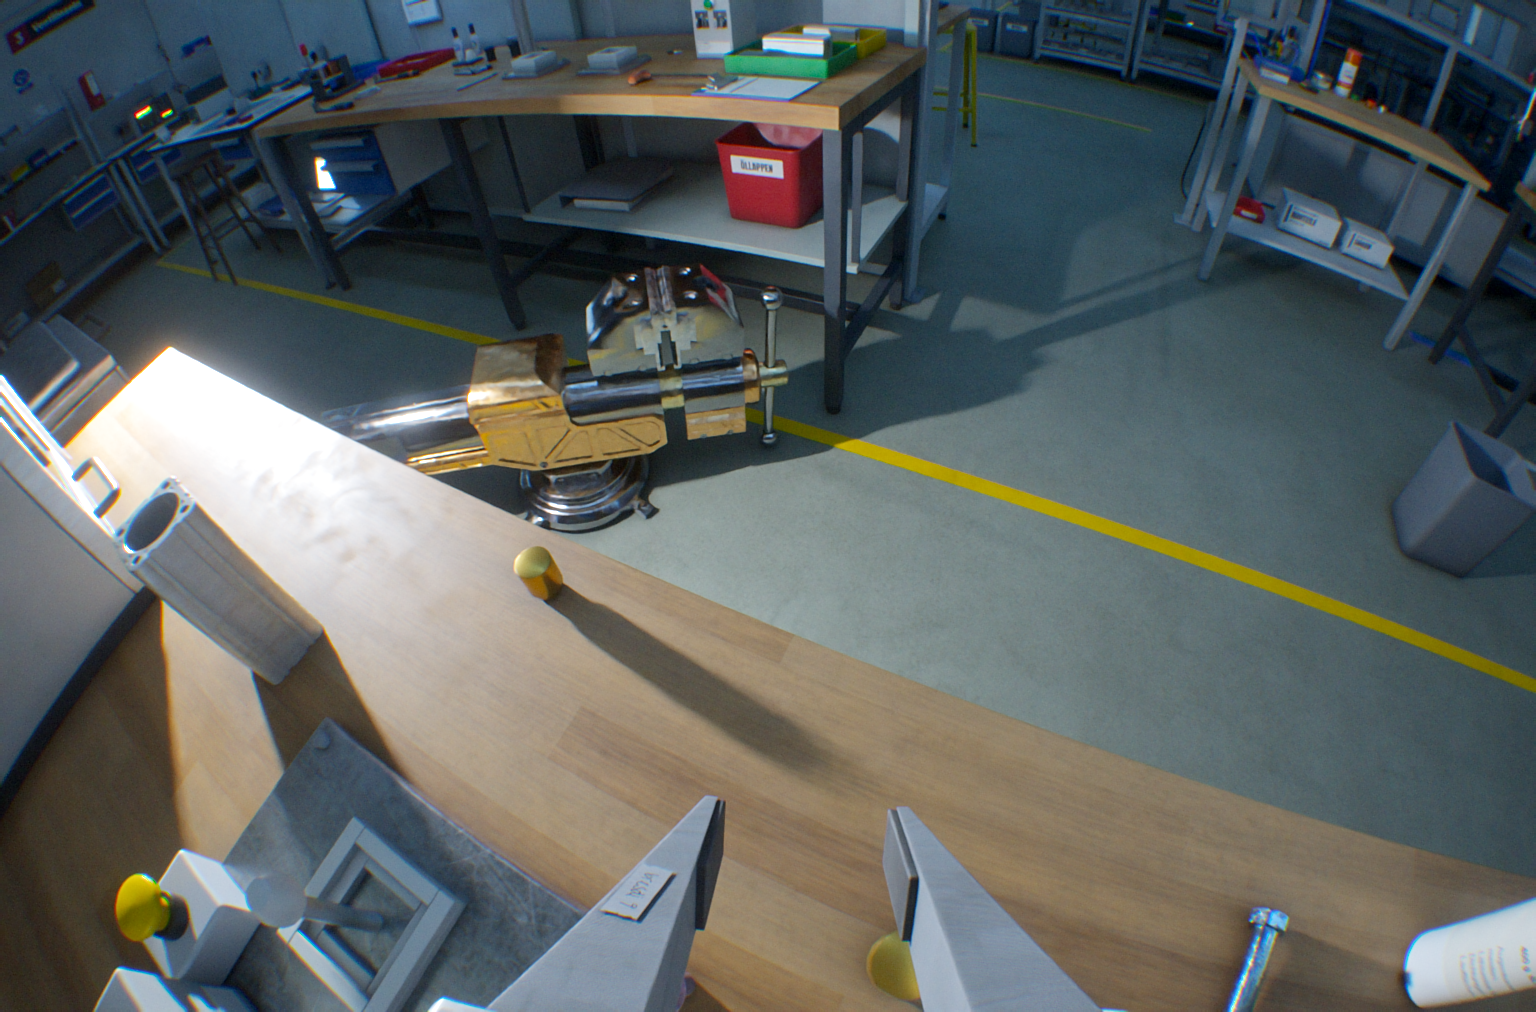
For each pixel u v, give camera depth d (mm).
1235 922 280
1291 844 301
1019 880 317
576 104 1356
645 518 1631
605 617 444
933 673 1318
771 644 424
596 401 1440
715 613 442
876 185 1914
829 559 1520
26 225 2469
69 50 2474
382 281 2626
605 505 1590
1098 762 355
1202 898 293
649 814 356
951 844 334
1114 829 328
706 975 296
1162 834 321
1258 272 2326
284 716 397
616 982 72
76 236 3223
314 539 505
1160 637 1320
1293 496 1543
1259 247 2478
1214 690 1224
